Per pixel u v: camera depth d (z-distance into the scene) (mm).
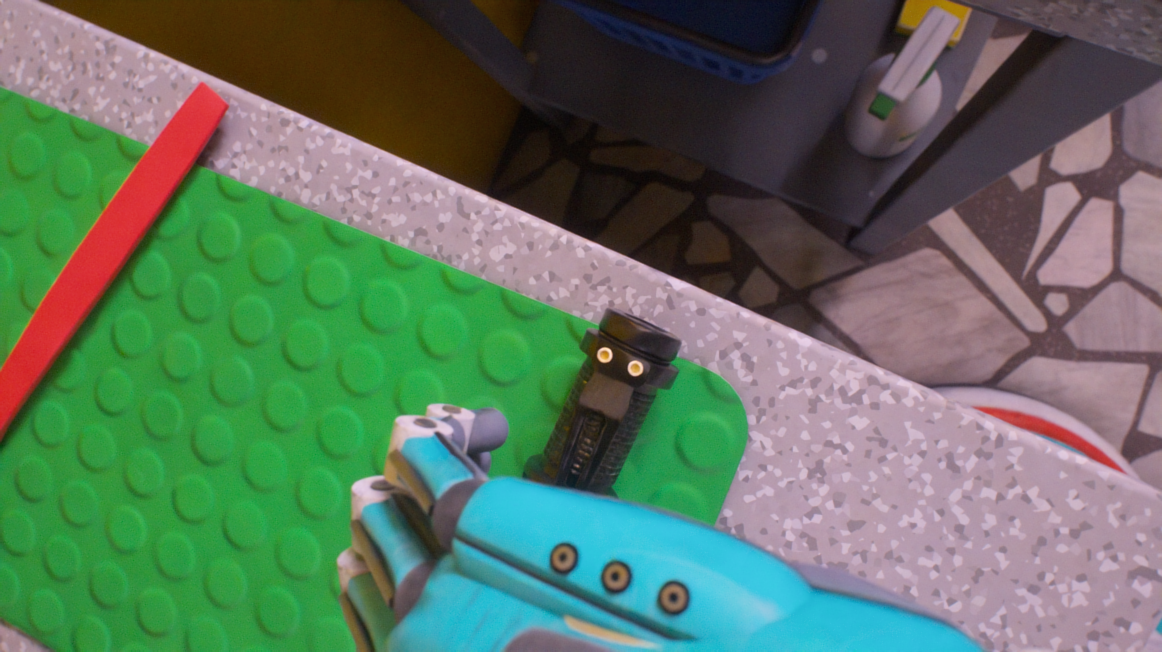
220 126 243
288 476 236
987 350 954
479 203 222
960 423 192
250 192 238
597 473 191
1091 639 186
